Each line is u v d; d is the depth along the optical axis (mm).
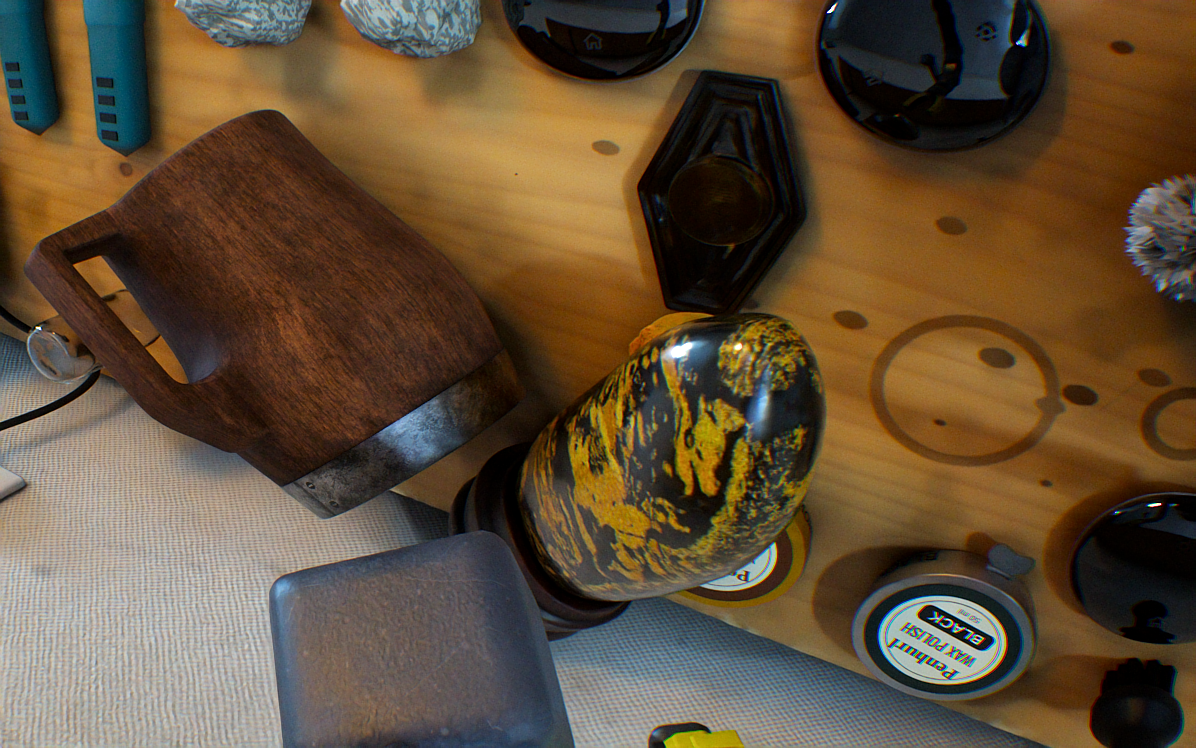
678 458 285
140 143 511
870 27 270
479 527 413
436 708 80
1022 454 317
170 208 380
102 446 615
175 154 380
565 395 441
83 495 568
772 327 268
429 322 369
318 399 366
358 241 377
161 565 513
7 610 479
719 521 284
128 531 539
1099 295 275
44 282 376
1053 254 280
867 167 310
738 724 409
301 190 381
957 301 311
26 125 550
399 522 548
